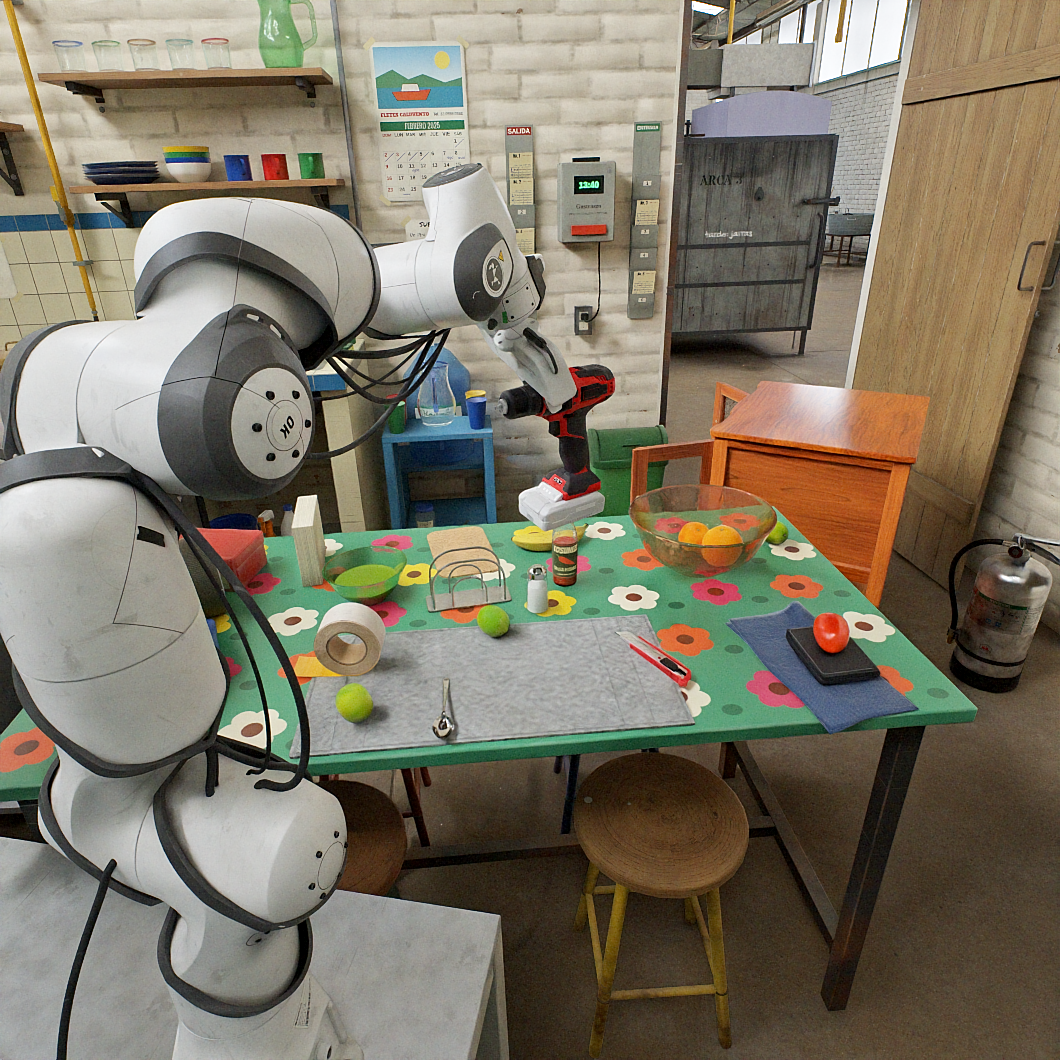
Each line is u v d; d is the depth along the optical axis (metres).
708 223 5.676
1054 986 1.362
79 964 0.514
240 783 0.523
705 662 1.087
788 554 1.391
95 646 0.411
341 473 2.502
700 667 1.076
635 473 1.997
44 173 2.534
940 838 1.673
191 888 0.490
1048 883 1.560
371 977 0.779
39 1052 0.720
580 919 1.460
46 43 2.373
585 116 2.598
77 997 0.768
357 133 2.565
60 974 0.792
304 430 0.444
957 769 1.865
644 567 1.361
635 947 1.456
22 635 0.404
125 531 0.412
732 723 0.963
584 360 2.987
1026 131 2.124
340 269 0.528
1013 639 2.043
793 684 1.028
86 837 0.513
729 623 1.178
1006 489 2.583
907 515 2.817
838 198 5.647
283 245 0.482
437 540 1.482
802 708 0.986
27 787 0.898
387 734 0.957
